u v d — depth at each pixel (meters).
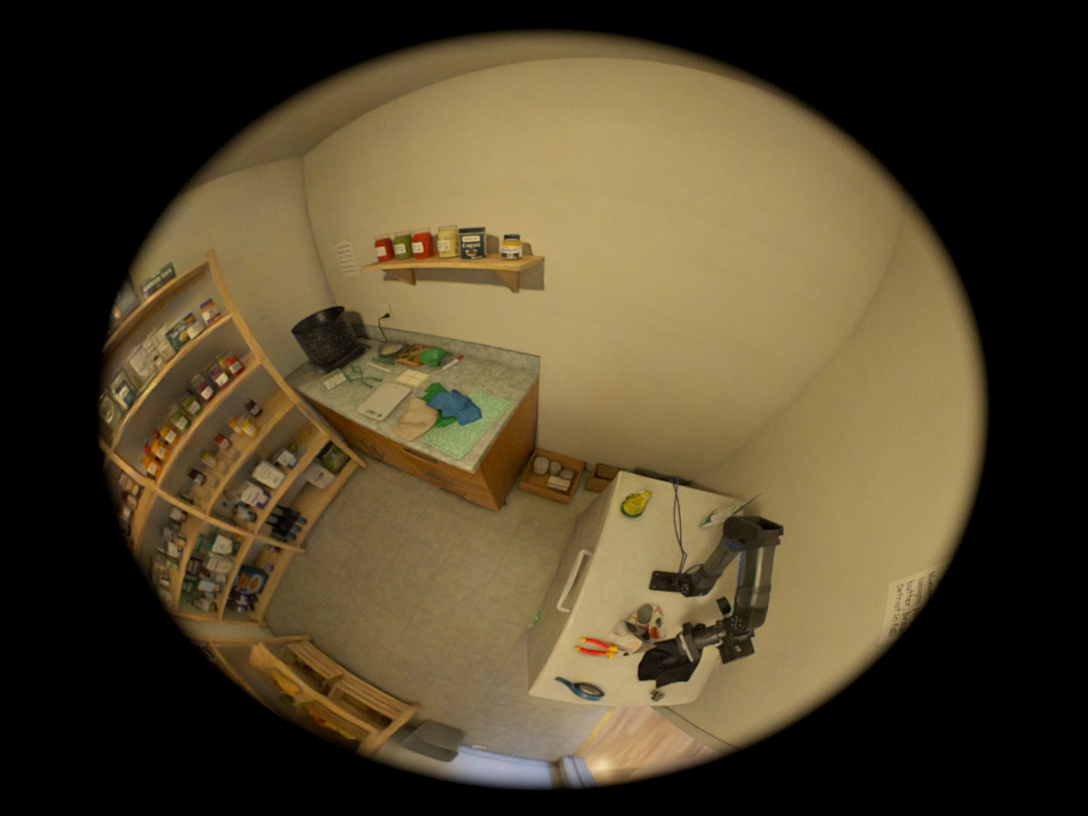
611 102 0.198
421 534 1.338
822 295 0.419
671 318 0.745
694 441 1.172
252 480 0.893
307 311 1.045
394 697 0.414
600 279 0.726
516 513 1.510
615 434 1.350
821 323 0.485
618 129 0.285
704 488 1.283
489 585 1.152
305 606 0.746
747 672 0.212
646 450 1.371
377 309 1.161
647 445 1.331
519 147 0.398
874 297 0.280
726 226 0.432
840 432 0.458
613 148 0.348
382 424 0.881
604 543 0.676
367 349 1.260
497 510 1.401
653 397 1.051
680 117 0.184
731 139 0.185
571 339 0.963
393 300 1.074
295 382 1.031
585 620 0.494
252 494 0.745
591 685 0.320
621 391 1.091
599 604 0.531
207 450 0.571
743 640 0.219
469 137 0.371
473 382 1.082
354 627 0.765
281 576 0.792
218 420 0.644
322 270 0.996
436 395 0.991
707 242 0.498
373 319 1.240
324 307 1.151
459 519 1.445
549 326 0.947
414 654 0.730
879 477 0.253
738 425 0.979
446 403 0.938
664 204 0.455
